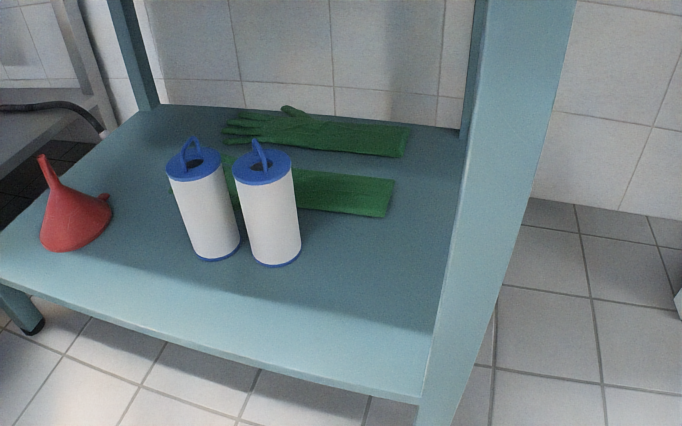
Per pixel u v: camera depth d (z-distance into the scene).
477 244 0.249
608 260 0.720
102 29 0.871
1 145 0.779
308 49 0.789
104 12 0.840
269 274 0.512
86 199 0.578
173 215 0.602
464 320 0.296
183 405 0.557
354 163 0.679
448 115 0.800
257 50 0.817
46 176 0.527
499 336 0.621
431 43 0.719
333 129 0.738
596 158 0.763
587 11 0.606
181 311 0.473
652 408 0.509
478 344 0.310
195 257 0.538
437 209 0.588
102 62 0.932
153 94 0.864
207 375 0.593
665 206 0.777
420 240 0.544
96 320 0.668
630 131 0.707
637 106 0.675
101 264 0.533
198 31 0.820
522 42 0.170
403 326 0.449
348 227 0.568
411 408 0.546
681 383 0.530
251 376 0.591
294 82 0.843
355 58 0.776
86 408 0.549
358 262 0.521
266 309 0.473
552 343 0.604
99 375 0.590
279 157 0.467
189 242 0.559
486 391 0.556
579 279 0.692
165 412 0.548
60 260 0.541
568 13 0.156
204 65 0.870
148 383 0.582
